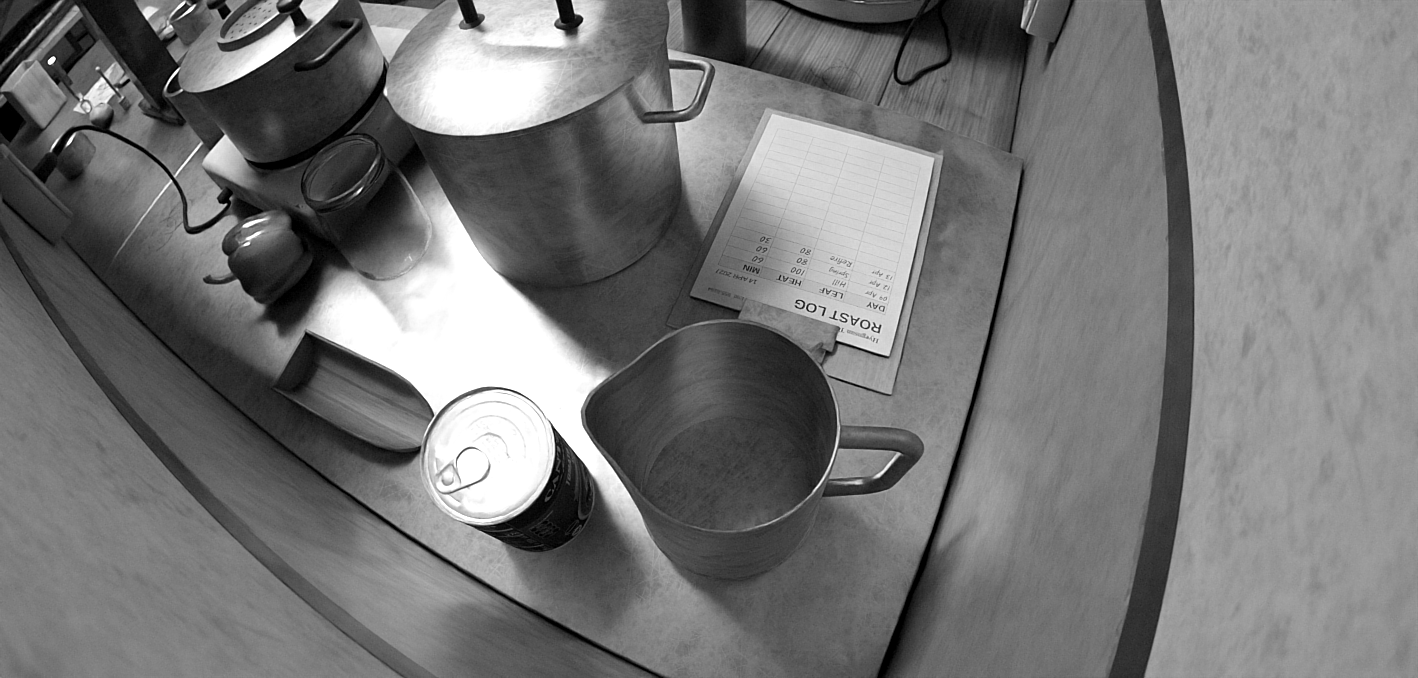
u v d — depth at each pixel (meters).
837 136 0.601
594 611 0.413
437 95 0.375
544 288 0.536
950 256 0.542
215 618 0.090
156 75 0.660
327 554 0.212
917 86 0.791
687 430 0.469
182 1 0.941
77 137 0.659
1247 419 0.127
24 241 0.290
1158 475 0.165
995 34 0.856
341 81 0.504
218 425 0.323
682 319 0.515
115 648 0.054
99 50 0.918
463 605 0.291
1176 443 0.161
